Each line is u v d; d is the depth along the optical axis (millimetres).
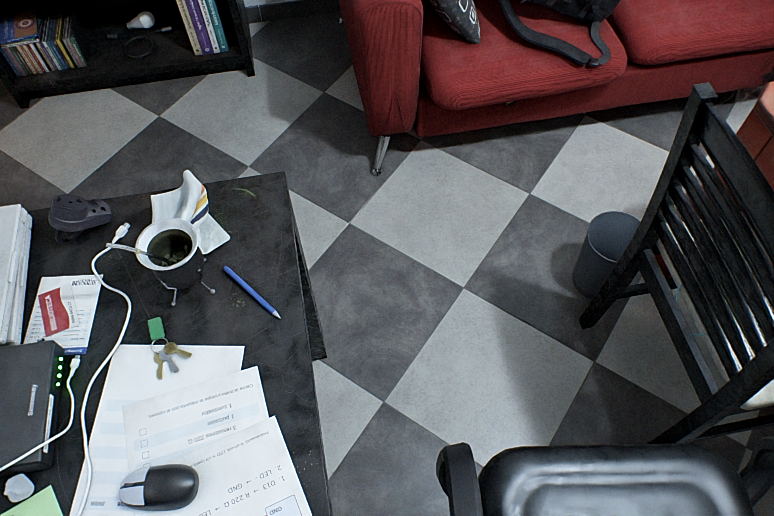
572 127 2254
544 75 1831
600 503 1117
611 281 1639
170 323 1035
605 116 2281
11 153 2221
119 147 2230
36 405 919
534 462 1156
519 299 1895
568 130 2247
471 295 1904
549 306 1881
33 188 2138
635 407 1718
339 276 1944
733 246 1108
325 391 1751
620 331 1836
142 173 2167
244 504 884
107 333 1027
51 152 2221
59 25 2224
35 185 2144
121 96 2362
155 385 979
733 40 1926
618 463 1153
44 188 2137
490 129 2254
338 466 1646
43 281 1079
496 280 1930
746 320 1114
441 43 1877
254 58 2463
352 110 2311
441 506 1590
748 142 1398
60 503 889
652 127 2250
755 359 1086
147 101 2347
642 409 1715
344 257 1980
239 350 1008
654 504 1115
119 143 2240
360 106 2320
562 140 2223
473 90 1814
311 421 947
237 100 2344
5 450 887
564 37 1872
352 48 2135
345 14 2106
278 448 925
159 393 972
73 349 1012
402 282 1930
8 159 2206
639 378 1761
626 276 1589
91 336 1024
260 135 2252
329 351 1814
